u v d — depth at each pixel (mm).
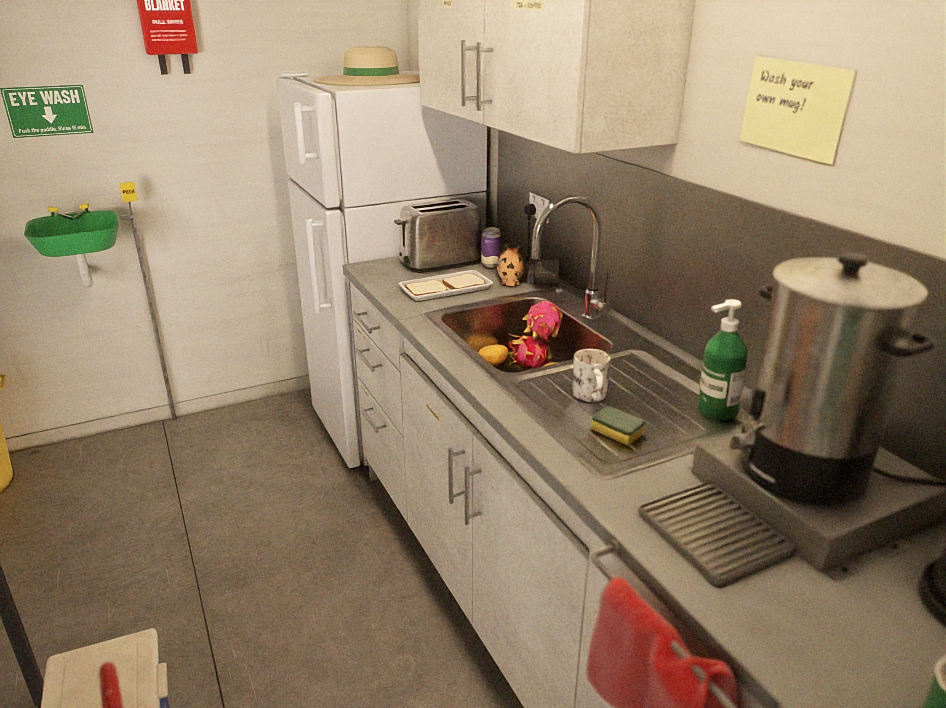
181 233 2989
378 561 2454
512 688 1857
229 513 2679
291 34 2877
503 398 1645
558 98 1649
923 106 1220
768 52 1475
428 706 1955
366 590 2335
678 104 1711
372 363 2440
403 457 2329
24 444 3036
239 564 2440
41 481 2852
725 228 1660
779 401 1161
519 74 1779
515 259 2268
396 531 2591
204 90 2818
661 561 1173
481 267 2435
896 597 1105
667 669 1024
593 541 1337
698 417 1581
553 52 1632
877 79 1282
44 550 2499
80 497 2762
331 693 1991
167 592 2325
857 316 1043
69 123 2660
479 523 1839
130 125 2752
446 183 2556
